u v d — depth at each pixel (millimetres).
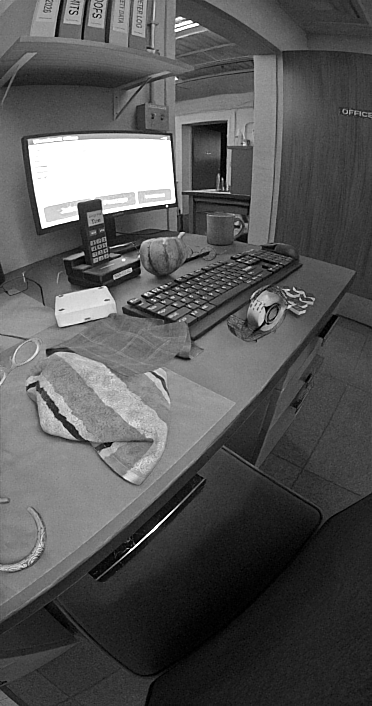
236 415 277
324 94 997
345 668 52
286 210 1694
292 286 542
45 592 131
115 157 619
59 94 462
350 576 156
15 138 472
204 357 353
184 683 122
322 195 1482
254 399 298
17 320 439
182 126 4235
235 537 391
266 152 1536
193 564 354
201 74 3178
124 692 283
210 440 253
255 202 1836
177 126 4268
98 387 261
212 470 508
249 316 366
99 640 235
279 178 1613
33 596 124
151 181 742
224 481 489
